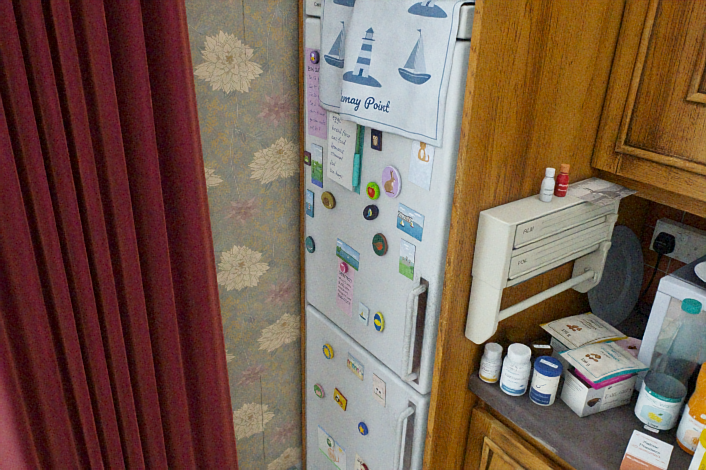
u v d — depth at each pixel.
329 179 1.402
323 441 1.777
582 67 1.148
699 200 1.175
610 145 1.249
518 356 1.215
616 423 1.189
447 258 1.134
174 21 1.056
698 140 1.104
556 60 1.090
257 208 1.500
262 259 1.569
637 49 1.156
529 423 1.203
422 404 1.315
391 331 1.339
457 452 1.419
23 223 1.027
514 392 1.248
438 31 1.002
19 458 1.201
